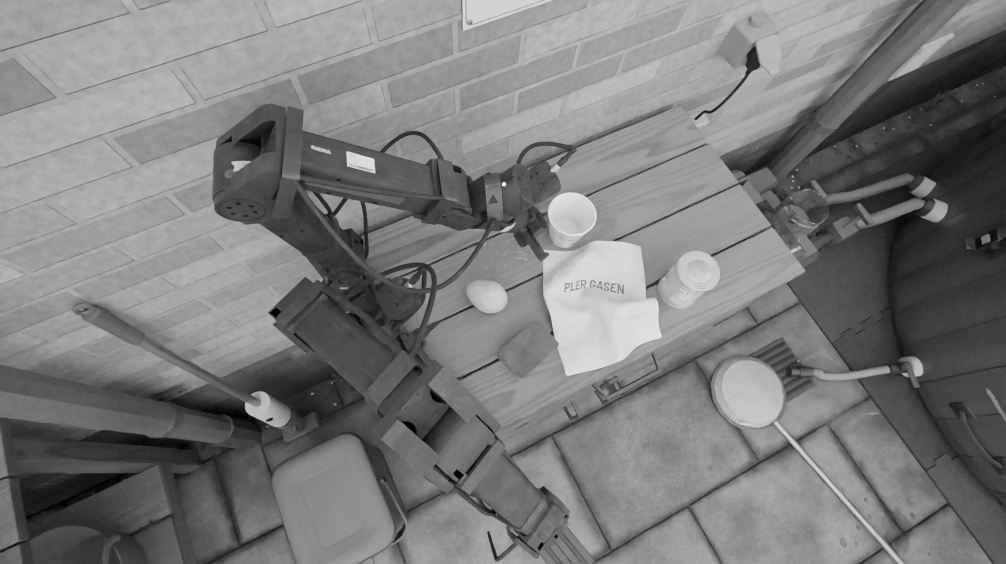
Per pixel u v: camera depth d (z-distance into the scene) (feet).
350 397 5.805
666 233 3.385
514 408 2.942
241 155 1.858
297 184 1.706
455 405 1.592
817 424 5.905
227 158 1.846
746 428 5.802
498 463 1.812
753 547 5.419
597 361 3.044
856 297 6.454
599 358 3.045
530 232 2.684
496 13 2.261
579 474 5.609
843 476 5.713
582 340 3.093
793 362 6.136
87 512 4.530
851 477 5.713
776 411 5.940
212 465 5.497
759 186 5.751
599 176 3.522
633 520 5.466
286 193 1.784
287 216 1.952
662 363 6.091
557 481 5.575
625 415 5.857
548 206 3.423
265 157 1.711
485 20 2.267
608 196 3.469
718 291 3.252
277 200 1.829
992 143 5.657
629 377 6.016
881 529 5.533
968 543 5.514
